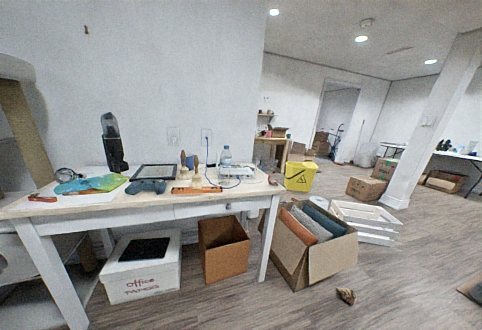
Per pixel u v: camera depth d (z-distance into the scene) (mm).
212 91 1024
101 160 971
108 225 635
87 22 751
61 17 721
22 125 674
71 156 918
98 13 752
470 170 3170
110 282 845
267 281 1104
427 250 1507
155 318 861
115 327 813
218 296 989
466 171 3216
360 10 1794
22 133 681
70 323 739
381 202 2410
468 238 1728
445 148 3120
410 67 3290
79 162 940
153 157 1057
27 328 765
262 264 1029
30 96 781
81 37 763
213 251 959
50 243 616
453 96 1746
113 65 833
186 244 1366
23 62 594
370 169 4315
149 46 851
